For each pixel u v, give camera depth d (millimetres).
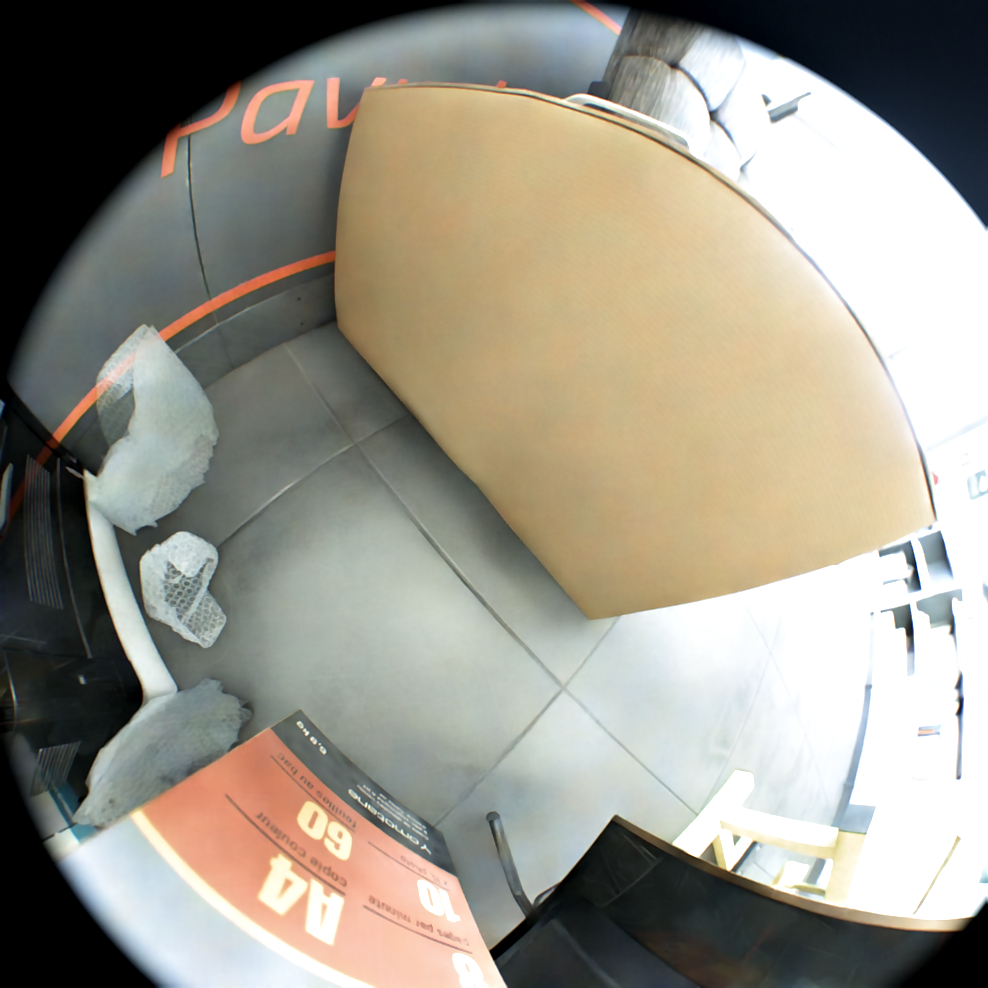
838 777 845
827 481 137
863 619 1370
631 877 221
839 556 154
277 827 105
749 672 606
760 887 123
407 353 336
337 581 337
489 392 296
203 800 69
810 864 656
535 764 376
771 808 565
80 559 93
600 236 128
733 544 220
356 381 402
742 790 465
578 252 144
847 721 953
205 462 277
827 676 855
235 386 310
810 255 64
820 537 160
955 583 949
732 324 123
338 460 368
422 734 333
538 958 148
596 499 298
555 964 135
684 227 96
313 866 100
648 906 177
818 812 711
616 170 84
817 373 106
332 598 330
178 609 230
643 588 332
